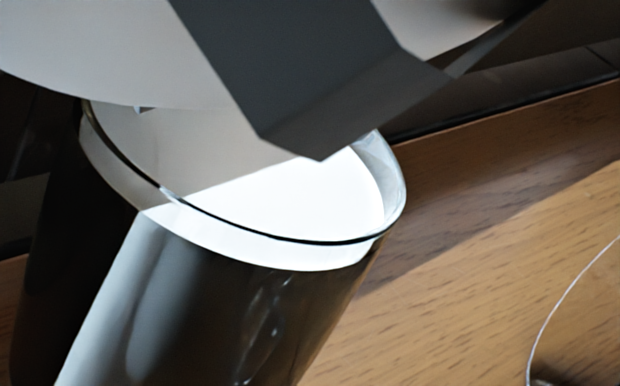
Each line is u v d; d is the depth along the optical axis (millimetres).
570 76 699
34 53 88
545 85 673
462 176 548
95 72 89
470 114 606
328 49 52
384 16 84
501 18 100
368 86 53
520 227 530
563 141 622
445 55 542
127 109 285
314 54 53
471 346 443
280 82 54
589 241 545
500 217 531
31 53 88
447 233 502
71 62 88
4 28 85
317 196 286
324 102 54
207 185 272
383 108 56
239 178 279
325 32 52
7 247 389
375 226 285
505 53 591
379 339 425
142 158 270
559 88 679
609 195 591
